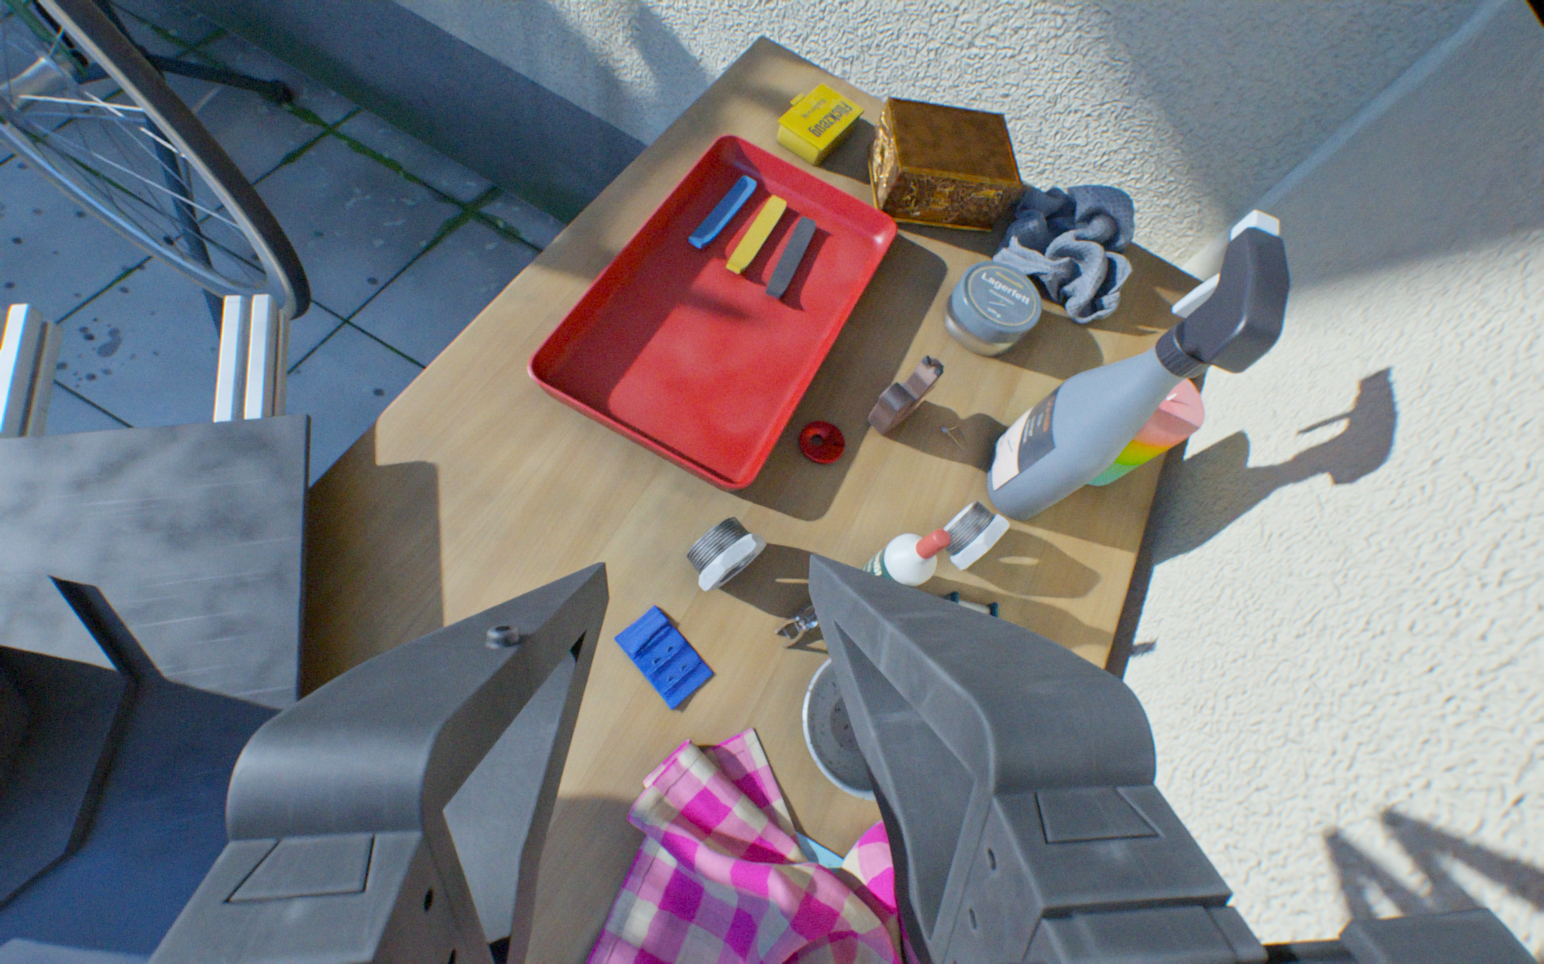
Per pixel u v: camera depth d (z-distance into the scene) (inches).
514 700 3.54
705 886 15.82
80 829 13.31
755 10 36.35
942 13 31.99
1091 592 21.47
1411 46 25.13
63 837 13.03
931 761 4.22
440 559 18.08
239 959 2.20
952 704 3.10
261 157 57.88
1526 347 14.48
